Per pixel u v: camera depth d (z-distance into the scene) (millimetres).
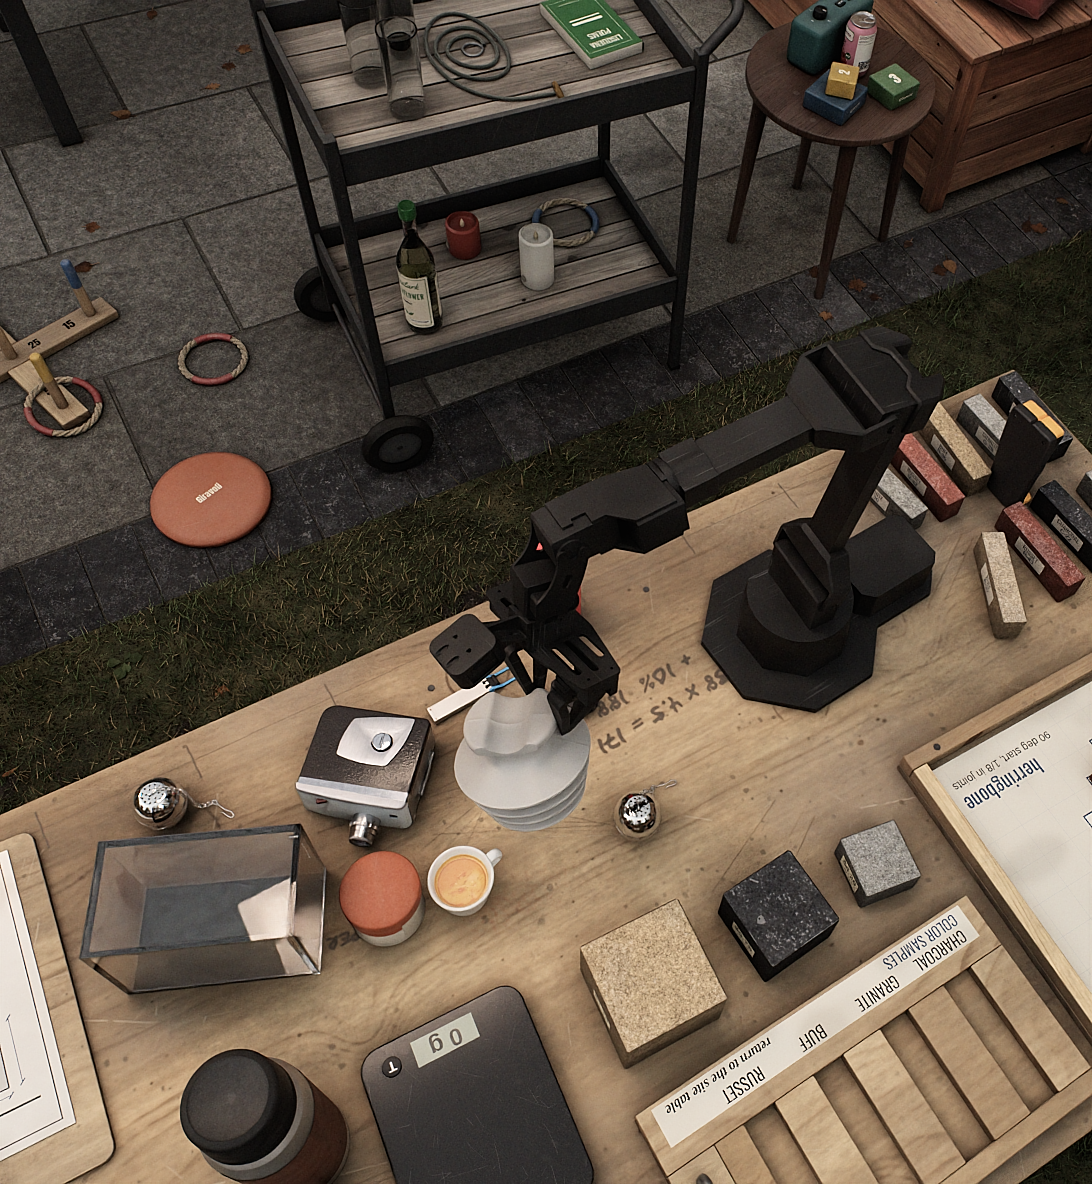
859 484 1174
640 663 1381
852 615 1428
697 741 1335
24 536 2378
